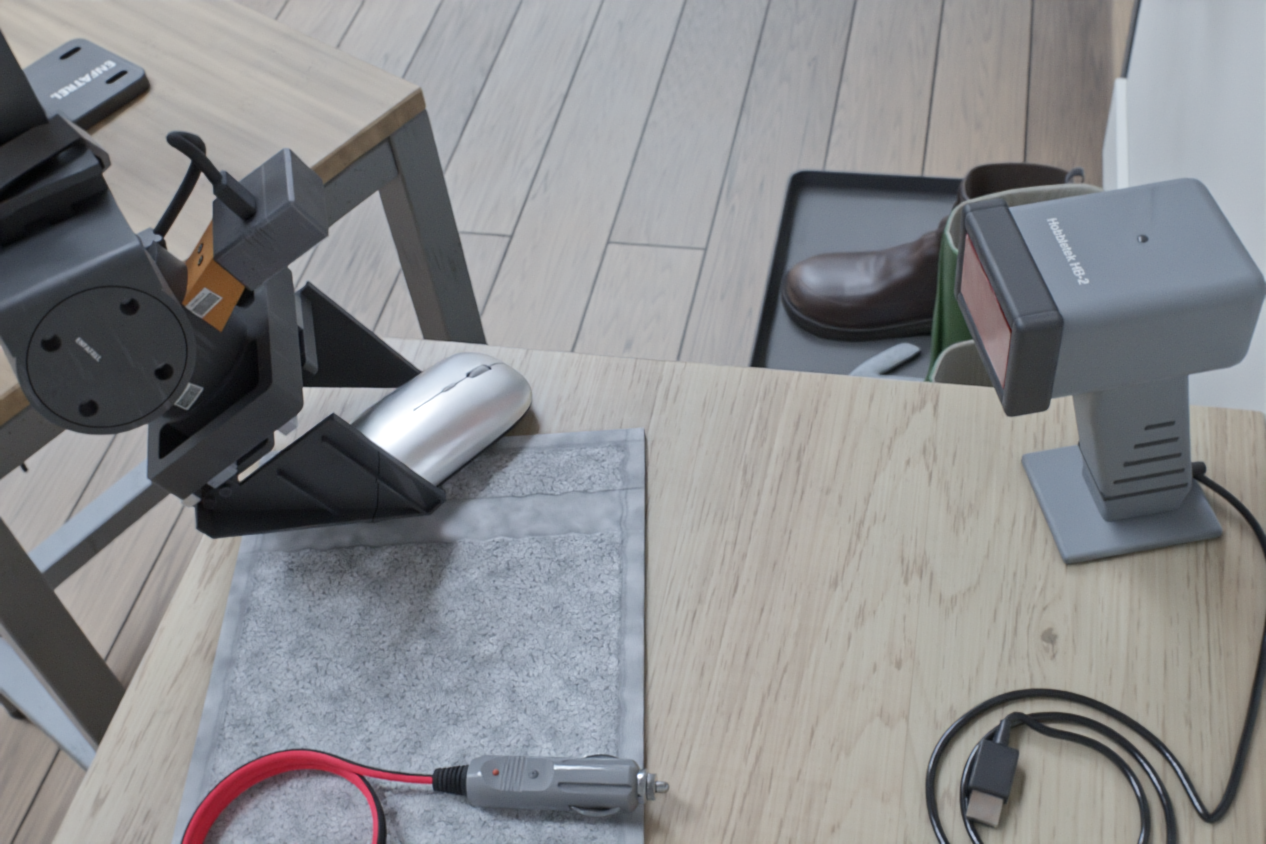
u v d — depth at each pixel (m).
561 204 1.700
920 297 1.463
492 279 1.625
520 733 0.583
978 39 1.837
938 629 0.601
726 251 1.619
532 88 1.858
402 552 0.649
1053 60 1.793
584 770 0.546
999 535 0.630
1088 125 1.704
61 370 0.494
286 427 0.592
